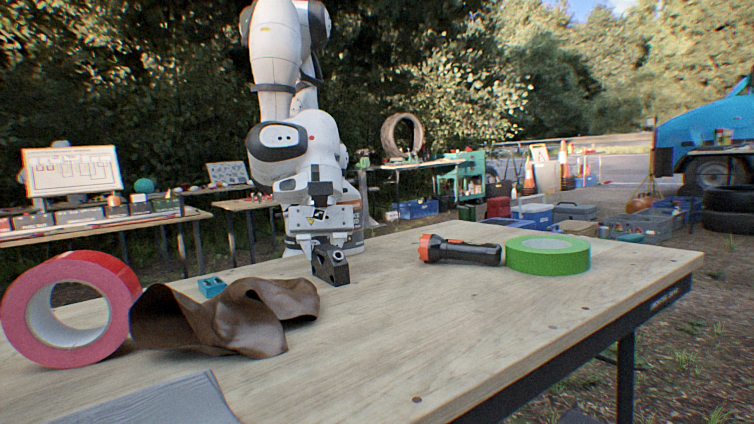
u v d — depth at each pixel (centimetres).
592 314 49.7
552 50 3753.7
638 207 472.6
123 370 44.1
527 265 66.3
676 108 2732.4
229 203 271.6
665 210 447.3
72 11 548.5
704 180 557.3
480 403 38.5
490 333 46.6
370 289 64.4
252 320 47.3
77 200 392.0
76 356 45.4
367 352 44.3
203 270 225.3
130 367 44.7
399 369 40.4
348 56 952.0
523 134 3497.2
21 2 565.6
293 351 45.7
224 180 467.8
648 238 378.8
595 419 147.1
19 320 43.3
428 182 726.8
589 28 4059.2
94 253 47.7
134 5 614.0
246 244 494.1
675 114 2591.3
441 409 34.6
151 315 49.3
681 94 2566.7
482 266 72.3
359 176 554.8
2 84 590.8
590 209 431.5
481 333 46.8
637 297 56.3
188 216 217.7
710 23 2484.2
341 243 72.5
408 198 701.2
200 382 39.4
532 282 62.4
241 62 823.2
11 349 51.6
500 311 52.5
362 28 889.4
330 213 72.9
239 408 35.9
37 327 44.6
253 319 47.2
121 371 44.0
